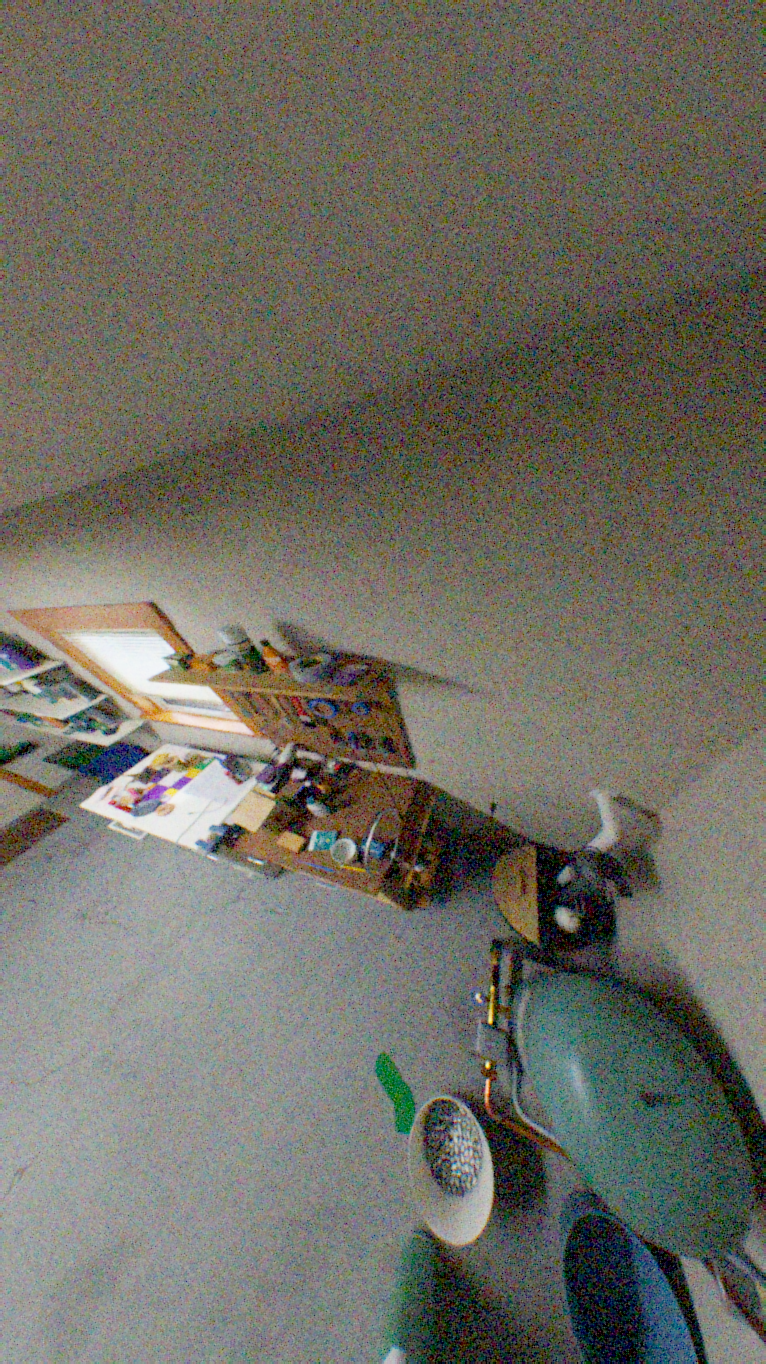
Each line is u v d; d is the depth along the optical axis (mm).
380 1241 862
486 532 533
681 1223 484
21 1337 817
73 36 102
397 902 1318
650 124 154
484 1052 905
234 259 193
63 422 378
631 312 326
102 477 663
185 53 109
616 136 157
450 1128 988
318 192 162
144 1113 1115
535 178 172
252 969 1442
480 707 897
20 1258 911
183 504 670
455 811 1596
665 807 1001
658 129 157
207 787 1585
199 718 1714
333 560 666
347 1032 1223
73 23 100
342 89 124
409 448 474
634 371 355
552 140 154
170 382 325
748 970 638
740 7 119
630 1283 774
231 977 1426
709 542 453
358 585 696
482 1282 800
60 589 1085
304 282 220
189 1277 855
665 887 954
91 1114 1130
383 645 820
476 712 920
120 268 187
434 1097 961
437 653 784
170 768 1668
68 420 375
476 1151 943
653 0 114
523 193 179
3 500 732
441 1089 1073
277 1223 905
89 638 1348
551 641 659
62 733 1984
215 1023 1297
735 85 143
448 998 1268
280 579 751
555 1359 719
